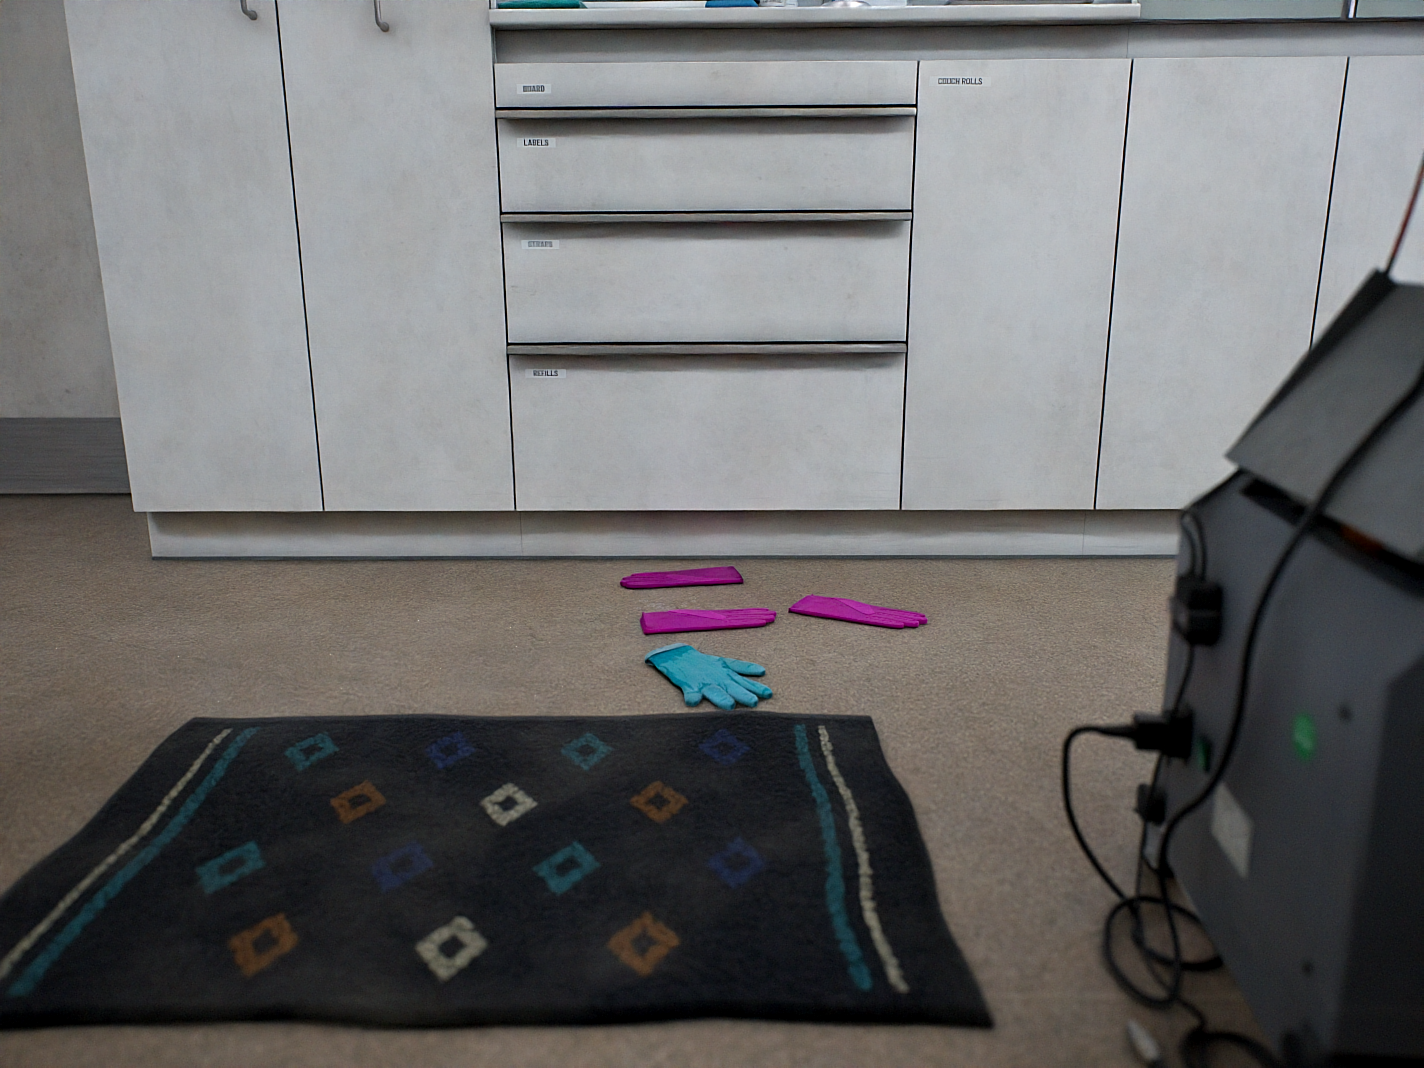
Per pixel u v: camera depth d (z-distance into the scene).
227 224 2.043
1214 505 1.002
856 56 1.989
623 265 2.053
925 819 1.228
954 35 1.979
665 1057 0.872
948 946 0.995
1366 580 0.744
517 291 2.066
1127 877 1.115
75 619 1.901
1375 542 0.806
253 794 1.283
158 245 2.054
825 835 1.186
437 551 2.244
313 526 2.234
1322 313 2.059
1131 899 1.044
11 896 1.078
